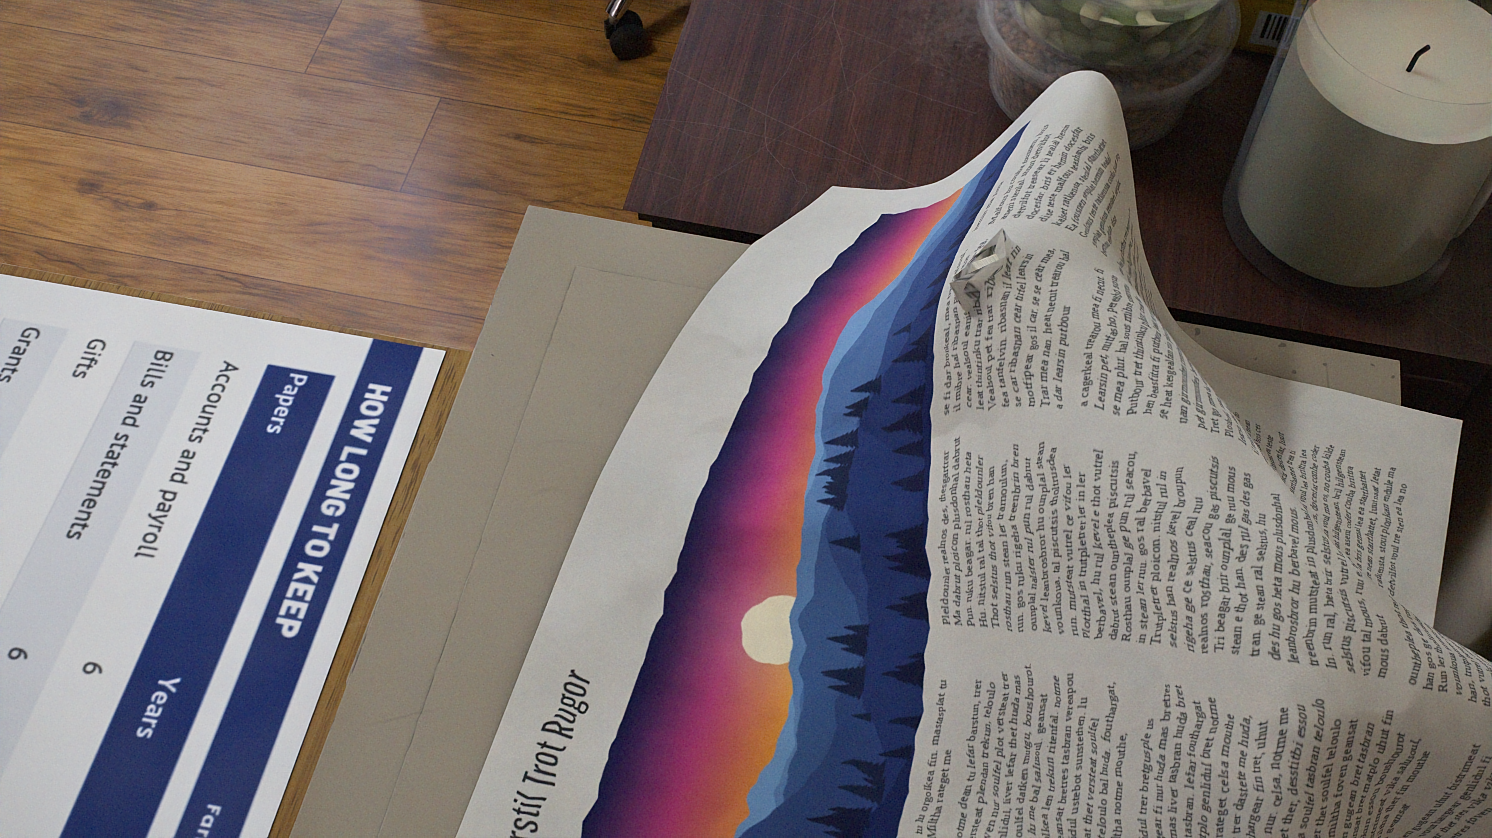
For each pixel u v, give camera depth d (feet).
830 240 1.598
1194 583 1.120
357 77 7.029
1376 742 1.074
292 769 1.619
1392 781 1.094
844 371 1.401
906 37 1.864
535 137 6.863
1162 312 1.471
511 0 7.323
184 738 1.633
